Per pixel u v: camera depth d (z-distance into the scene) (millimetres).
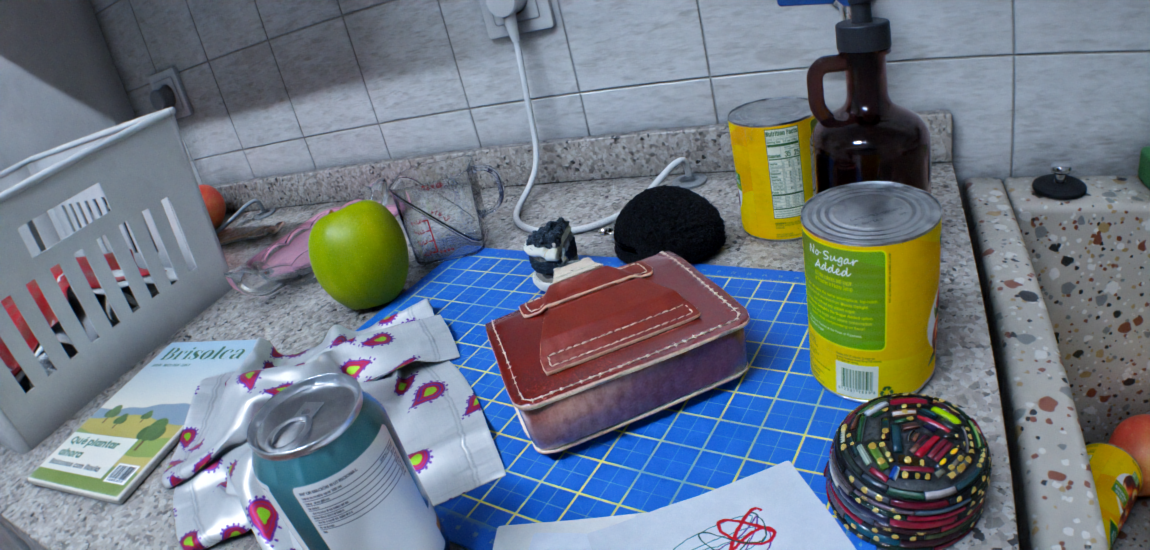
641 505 338
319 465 258
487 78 774
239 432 432
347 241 568
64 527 418
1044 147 572
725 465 348
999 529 268
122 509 426
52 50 917
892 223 324
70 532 412
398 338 519
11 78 858
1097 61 512
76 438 516
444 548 318
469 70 777
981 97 576
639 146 730
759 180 530
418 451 402
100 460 476
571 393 361
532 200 764
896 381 349
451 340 516
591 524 334
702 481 342
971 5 538
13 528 450
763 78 654
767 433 361
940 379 363
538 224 698
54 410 552
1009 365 386
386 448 281
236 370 558
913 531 264
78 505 440
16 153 876
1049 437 325
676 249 526
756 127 507
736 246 559
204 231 715
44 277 542
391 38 793
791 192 525
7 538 897
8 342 510
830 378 370
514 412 431
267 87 913
